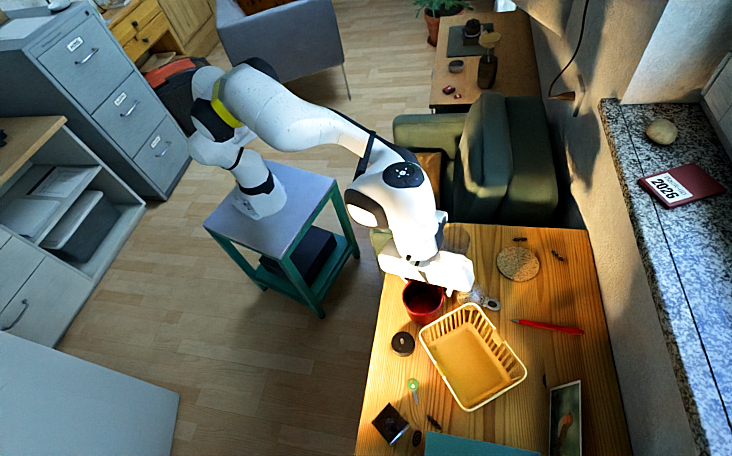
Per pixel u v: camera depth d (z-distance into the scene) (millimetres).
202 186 2357
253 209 1317
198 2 3313
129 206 2231
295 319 1677
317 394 1463
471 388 713
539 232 896
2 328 1536
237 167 1131
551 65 1331
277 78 799
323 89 2789
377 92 2640
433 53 2819
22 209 1803
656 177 611
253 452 1379
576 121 1012
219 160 1077
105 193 2204
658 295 513
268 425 1426
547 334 751
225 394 1528
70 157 1951
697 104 706
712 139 650
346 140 735
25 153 1566
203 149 1031
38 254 1659
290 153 2400
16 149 1595
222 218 1354
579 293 790
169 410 1433
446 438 598
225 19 2126
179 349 1690
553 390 679
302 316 1680
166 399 1430
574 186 999
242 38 2116
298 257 1578
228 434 1432
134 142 2063
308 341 1603
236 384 1545
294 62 2300
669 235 557
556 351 729
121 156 2004
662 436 539
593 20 922
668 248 546
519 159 1075
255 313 1733
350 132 717
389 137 2321
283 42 2189
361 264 1792
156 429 1337
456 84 1594
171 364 1652
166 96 2282
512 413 679
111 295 1952
